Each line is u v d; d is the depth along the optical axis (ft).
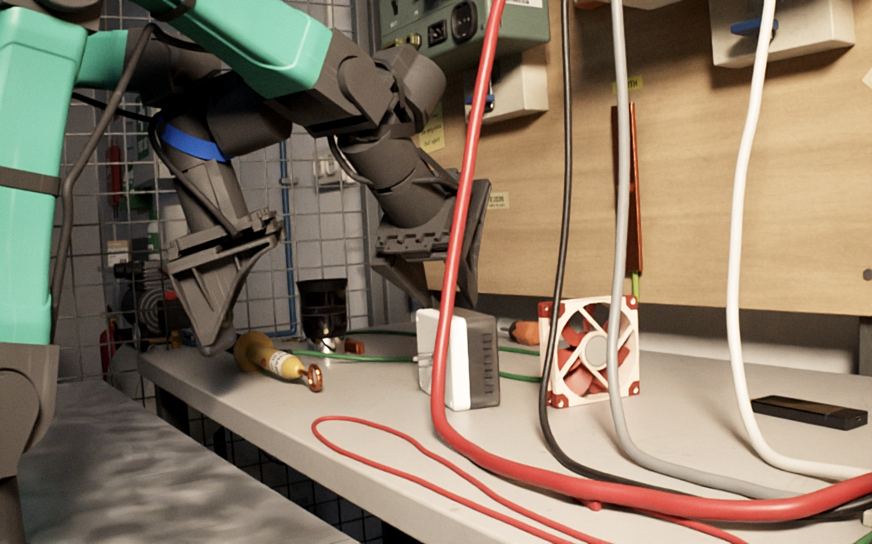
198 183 2.299
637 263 3.090
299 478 7.135
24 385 1.403
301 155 6.515
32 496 2.023
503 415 2.239
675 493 1.439
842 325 2.648
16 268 1.444
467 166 2.186
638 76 3.057
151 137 2.316
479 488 1.598
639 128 3.081
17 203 1.450
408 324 4.606
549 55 3.492
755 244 2.665
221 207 2.284
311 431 2.171
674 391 2.394
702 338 3.198
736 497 1.434
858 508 1.229
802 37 2.286
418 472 1.745
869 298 2.312
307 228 6.516
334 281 3.381
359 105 2.083
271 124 2.222
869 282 2.308
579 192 3.407
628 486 1.393
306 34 1.975
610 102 3.202
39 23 1.444
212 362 3.521
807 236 2.487
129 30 2.298
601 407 2.256
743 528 1.283
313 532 1.730
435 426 1.968
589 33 3.266
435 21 3.403
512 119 3.756
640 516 1.386
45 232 1.494
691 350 3.252
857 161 2.310
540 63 3.498
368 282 5.084
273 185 7.097
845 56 2.305
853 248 2.347
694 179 2.871
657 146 3.010
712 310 3.144
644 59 3.023
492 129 3.895
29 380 1.440
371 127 2.144
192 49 1.970
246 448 8.384
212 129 2.233
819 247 2.451
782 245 2.572
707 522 1.327
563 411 2.239
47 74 1.481
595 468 1.690
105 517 1.856
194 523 1.808
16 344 1.418
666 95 2.947
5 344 1.402
